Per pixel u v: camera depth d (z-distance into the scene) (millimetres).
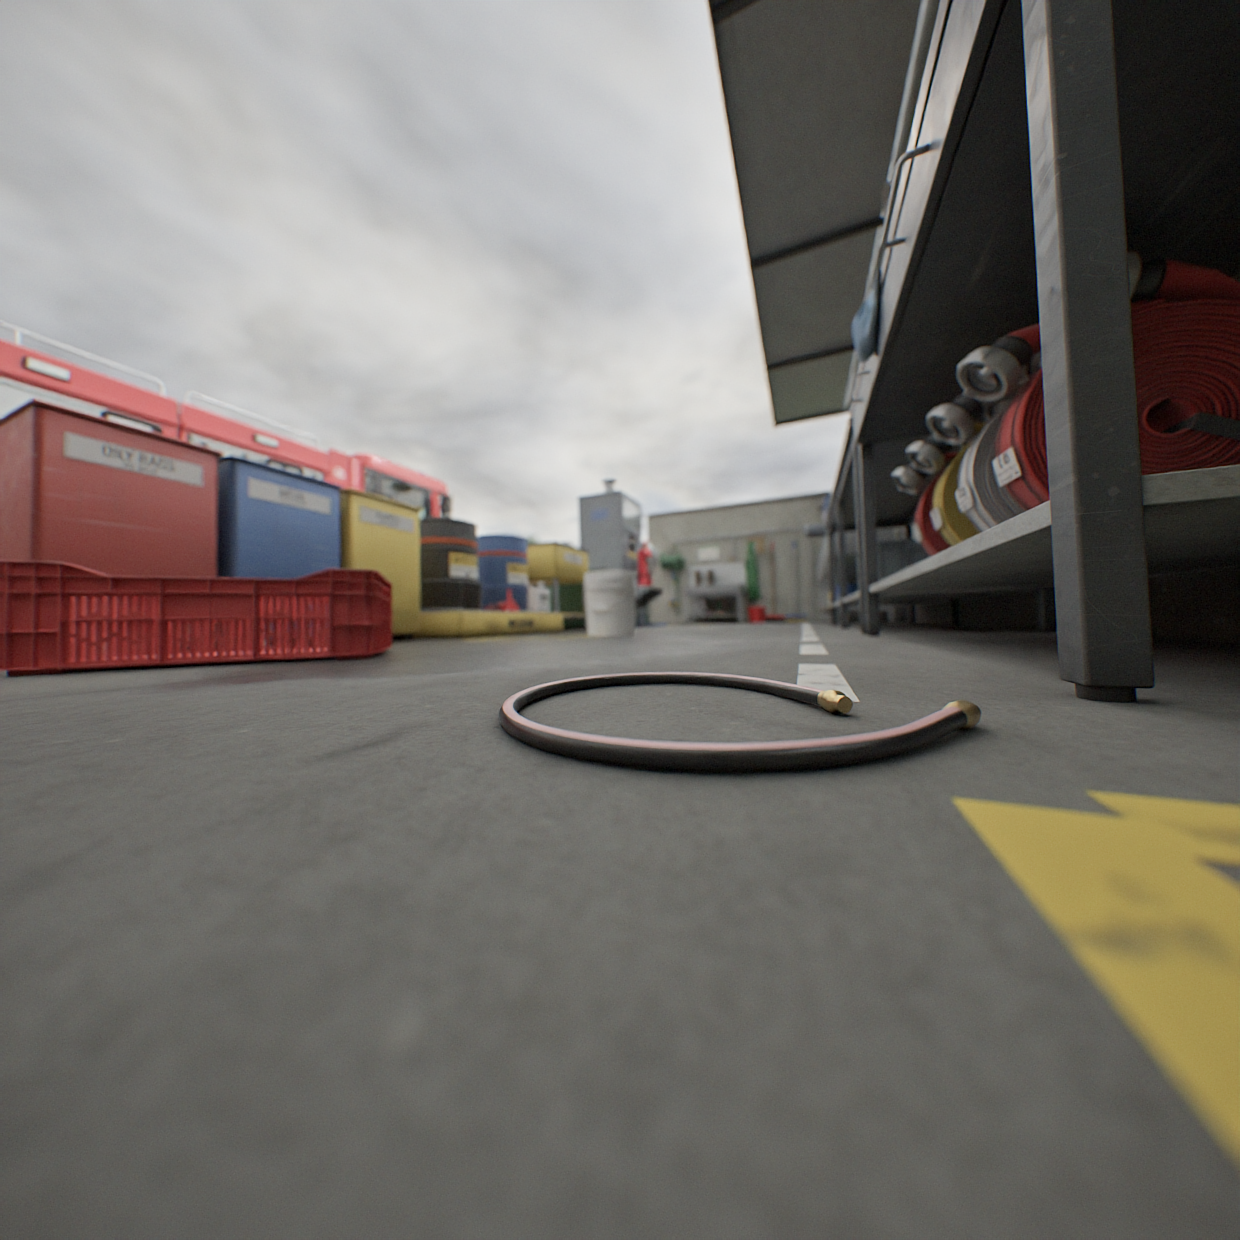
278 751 252
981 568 752
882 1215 51
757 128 2342
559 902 110
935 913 102
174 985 87
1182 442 624
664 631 2853
